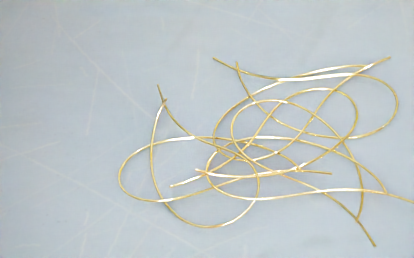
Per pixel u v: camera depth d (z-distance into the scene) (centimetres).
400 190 33.1
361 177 33.7
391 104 35.5
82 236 34.0
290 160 34.2
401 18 38.2
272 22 39.2
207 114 36.7
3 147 37.3
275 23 39.2
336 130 35.2
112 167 35.8
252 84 37.3
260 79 37.4
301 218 33.0
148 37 39.9
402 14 38.4
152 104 37.5
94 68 39.2
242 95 37.0
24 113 38.3
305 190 33.7
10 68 40.1
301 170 33.9
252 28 39.2
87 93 38.4
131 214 34.3
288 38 38.5
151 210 34.3
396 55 37.0
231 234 33.1
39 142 37.2
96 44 40.1
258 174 34.2
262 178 34.4
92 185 35.4
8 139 37.5
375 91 36.1
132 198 34.7
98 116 37.5
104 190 35.2
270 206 33.6
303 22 39.0
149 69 38.7
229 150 34.7
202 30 39.6
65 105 38.2
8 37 41.3
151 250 33.2
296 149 34.9
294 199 33.6
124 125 37.0
